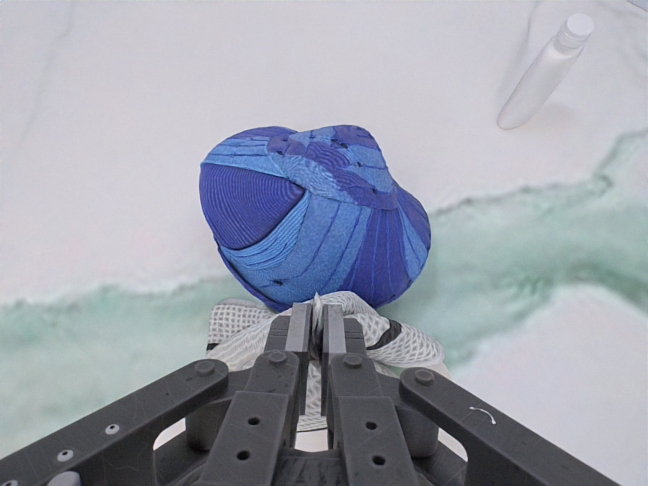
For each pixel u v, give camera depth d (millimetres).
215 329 413
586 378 396
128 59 518
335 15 519
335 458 84
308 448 392
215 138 483
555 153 456
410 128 473
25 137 497
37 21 541
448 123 473
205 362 110
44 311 440
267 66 505
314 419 191
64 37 532
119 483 87
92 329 432
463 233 438
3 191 479
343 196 298
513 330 410
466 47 497
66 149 489
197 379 105
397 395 111
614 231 431
